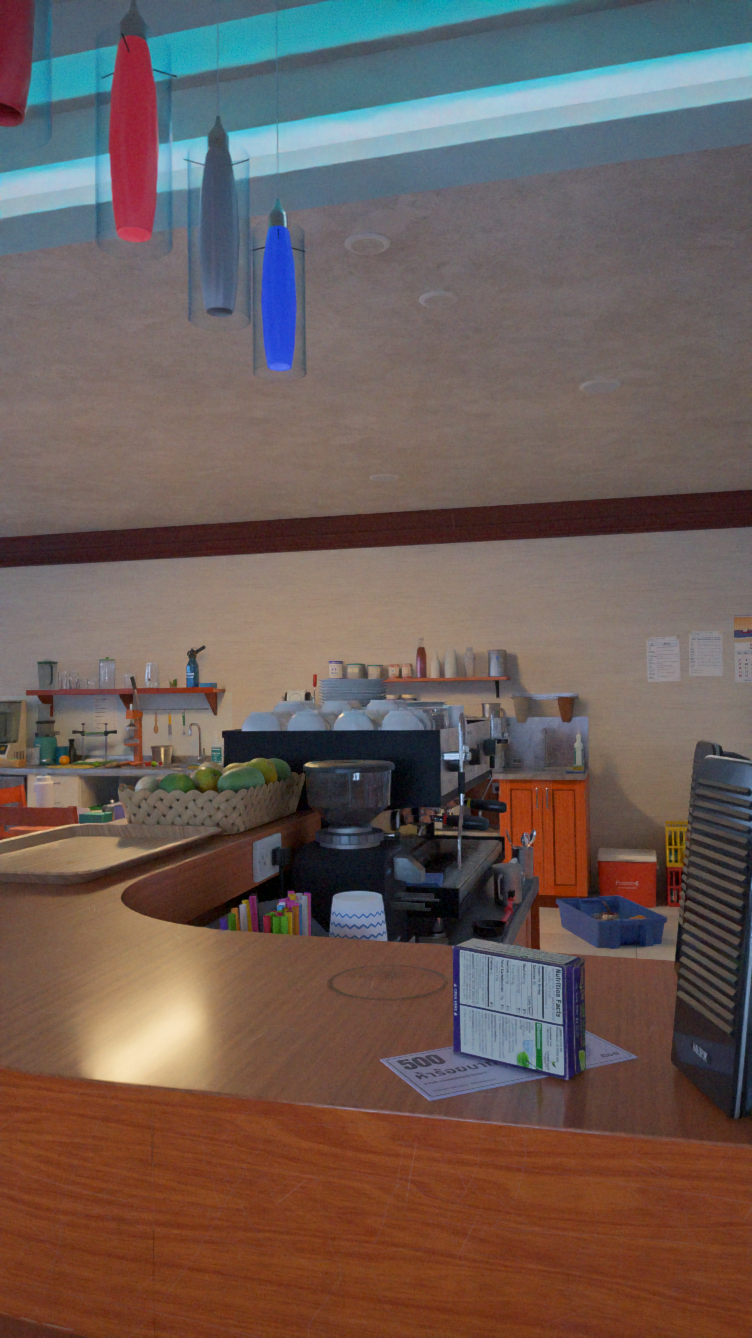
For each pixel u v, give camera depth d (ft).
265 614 23.889
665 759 21.359
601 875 20.374
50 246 9.169
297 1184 1.925
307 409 14.525
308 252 9.357
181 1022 2.410
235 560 24.136
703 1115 1.838
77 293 10.223
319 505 21.918
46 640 25.456
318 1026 2.368
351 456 17.439
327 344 11.834
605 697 21.730
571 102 8.344
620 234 9.067
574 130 7.922
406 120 8.580
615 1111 1.863
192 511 22.411
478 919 7.285
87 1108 2.052
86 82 8.727
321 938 3.226
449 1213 1.846
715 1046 1.882
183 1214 1.986
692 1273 1.730
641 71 7.931
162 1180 2.001
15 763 23.450
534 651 22.167
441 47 8.234
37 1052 2.216
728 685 21.064
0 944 3.198
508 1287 1.813
